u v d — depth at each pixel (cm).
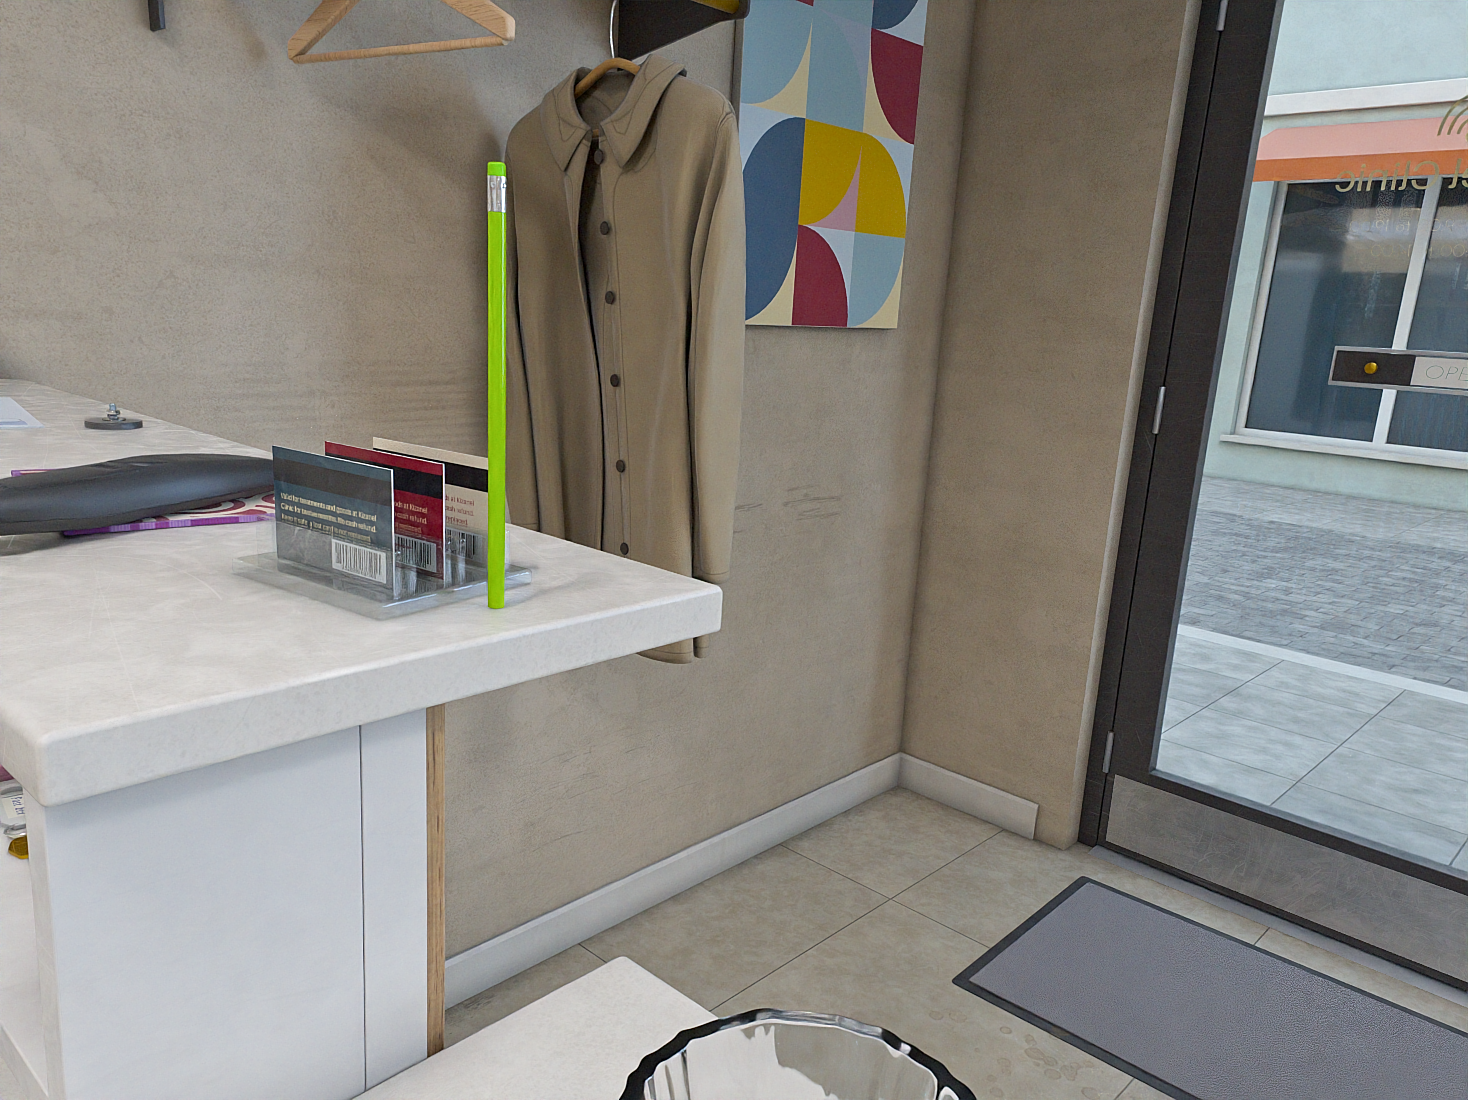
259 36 140.4
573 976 204.4
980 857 257.3
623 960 58.0
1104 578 248.8
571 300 165.2
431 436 169.4
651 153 145.0
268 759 41.7
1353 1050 197.4
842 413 244.3
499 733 191.1
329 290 153.2
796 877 243.4
